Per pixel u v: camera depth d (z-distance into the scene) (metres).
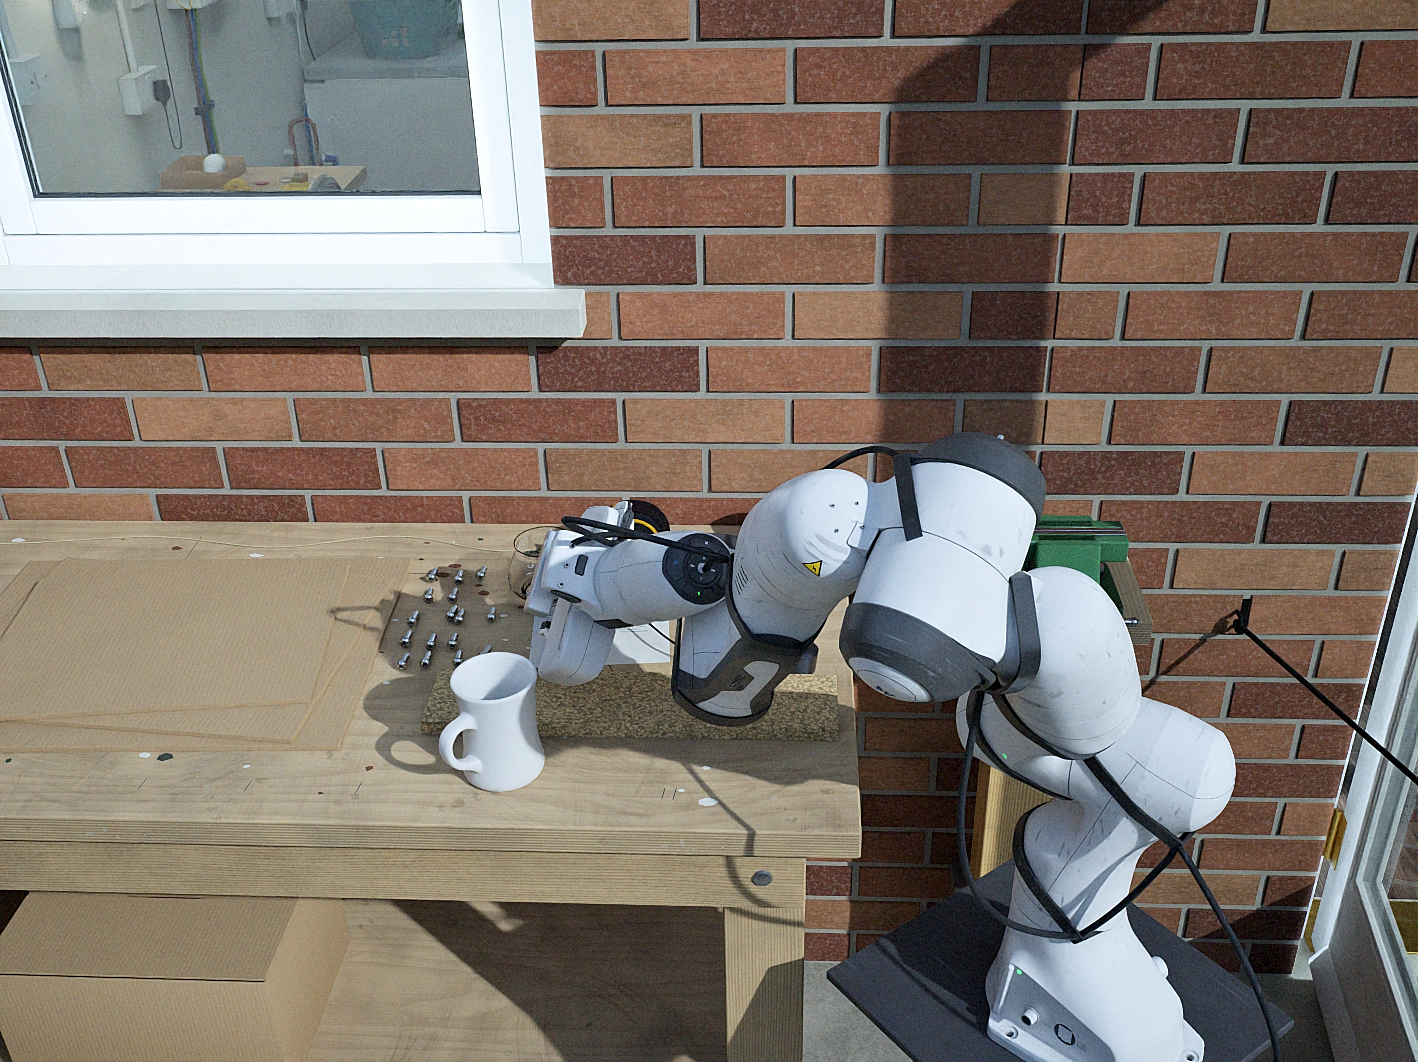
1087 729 1.132
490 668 1.485
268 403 1.909
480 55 1.734
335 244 1.860
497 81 1.749
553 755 1.523
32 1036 1.877
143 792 1.485
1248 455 1.868
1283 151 1.669
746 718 1.401
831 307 1.797
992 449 1.069
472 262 1.862
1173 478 1.890
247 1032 1.849
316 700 1.598
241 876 1.507
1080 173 1.698
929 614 1.024
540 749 1.490
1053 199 1.713
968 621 1.032
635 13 1.632
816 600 1.154
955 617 1.027
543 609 1.478
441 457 1.936
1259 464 1.874
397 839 1.444
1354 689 2.043
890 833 2.227
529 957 2.109
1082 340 1.805
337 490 1.976
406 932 2.158
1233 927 2.285
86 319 1.819
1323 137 1.658
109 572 1.851
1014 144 1.683
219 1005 1.826
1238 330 1.782
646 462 1.922
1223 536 1.930
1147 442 1.866
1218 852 2.208
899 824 2.217
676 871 1.468
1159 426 1.854
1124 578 1.807
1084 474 1.894
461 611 1.760
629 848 1.432
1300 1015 2.263
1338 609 1.977
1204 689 2.058
